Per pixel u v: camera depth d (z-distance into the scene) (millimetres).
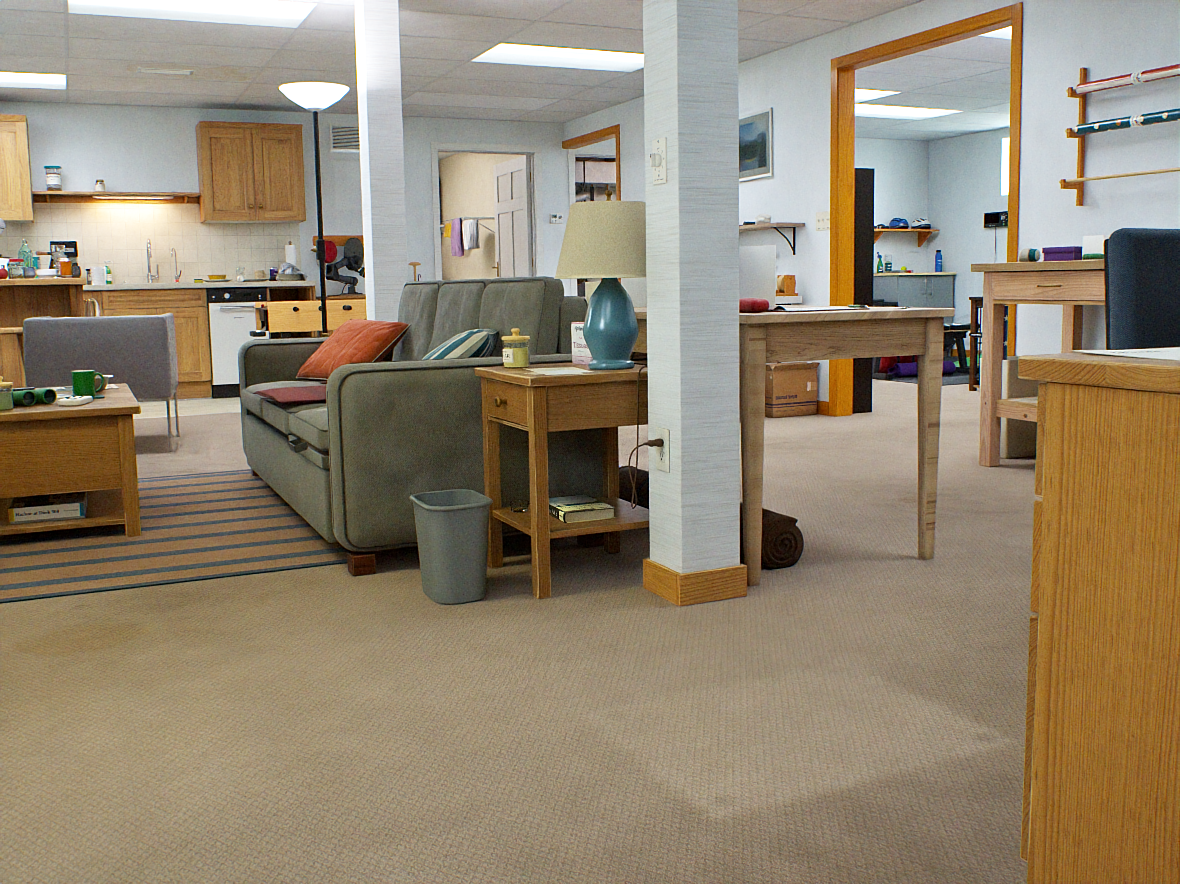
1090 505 1329
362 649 2629
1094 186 5069
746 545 3113
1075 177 5162
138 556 3570
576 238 3052
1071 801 1385
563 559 3460
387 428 3266
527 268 10546
